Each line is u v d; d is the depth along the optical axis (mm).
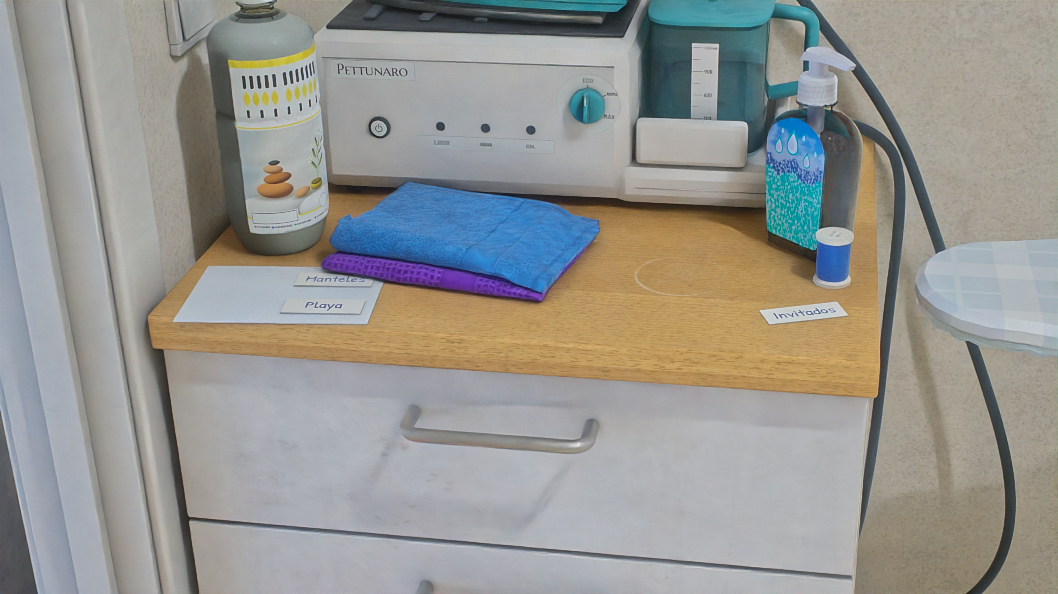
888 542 1725
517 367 1149
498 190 1366
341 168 1380
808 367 1105
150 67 1224
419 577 1272
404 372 1187
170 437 1271
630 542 1218
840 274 1199
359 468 1235
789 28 1492
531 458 1201
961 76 1482
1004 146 1504
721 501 1186
